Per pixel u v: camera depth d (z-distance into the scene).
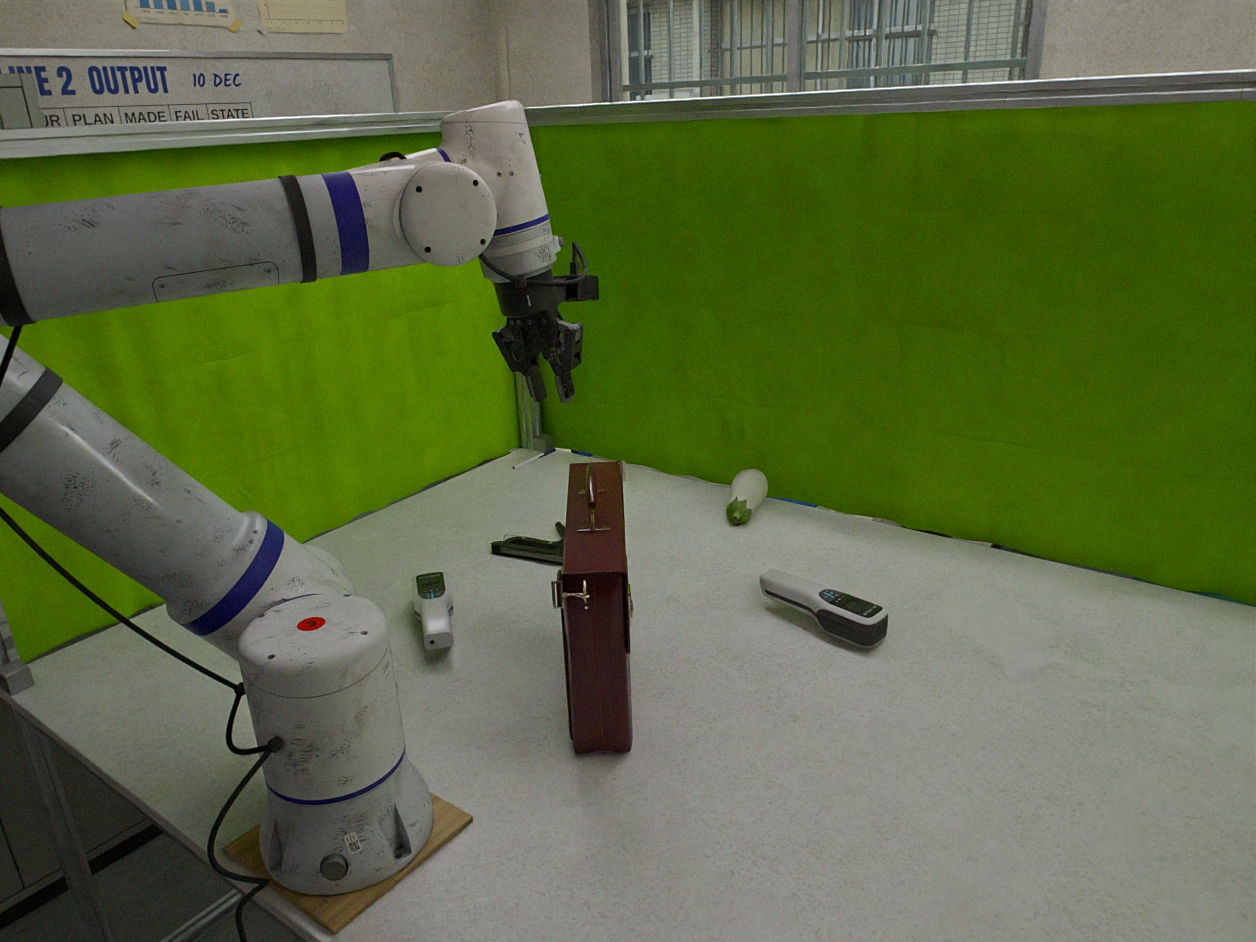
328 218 0.863
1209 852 1.023
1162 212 1.418
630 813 1.124
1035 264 1.556
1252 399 1.425
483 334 2.209
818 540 1.803
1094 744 1.203
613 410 2.218
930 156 1.600
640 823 1.107
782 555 1.750
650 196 1.970
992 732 1.235
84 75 2.265
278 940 2.044
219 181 1.622
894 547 1.760
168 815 1.155
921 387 1.732
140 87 2.370
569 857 1.061
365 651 0.965
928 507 1.805
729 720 1.286
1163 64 2.037
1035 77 2.248
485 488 2.134
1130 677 1.336
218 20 2.500
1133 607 1.517
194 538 1.031
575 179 2.080
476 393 2.242
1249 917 0.940
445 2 3.058
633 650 1.464
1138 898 0.969
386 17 2.899
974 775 1.159
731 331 1.955
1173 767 1.155
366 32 2.856
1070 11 2.118
